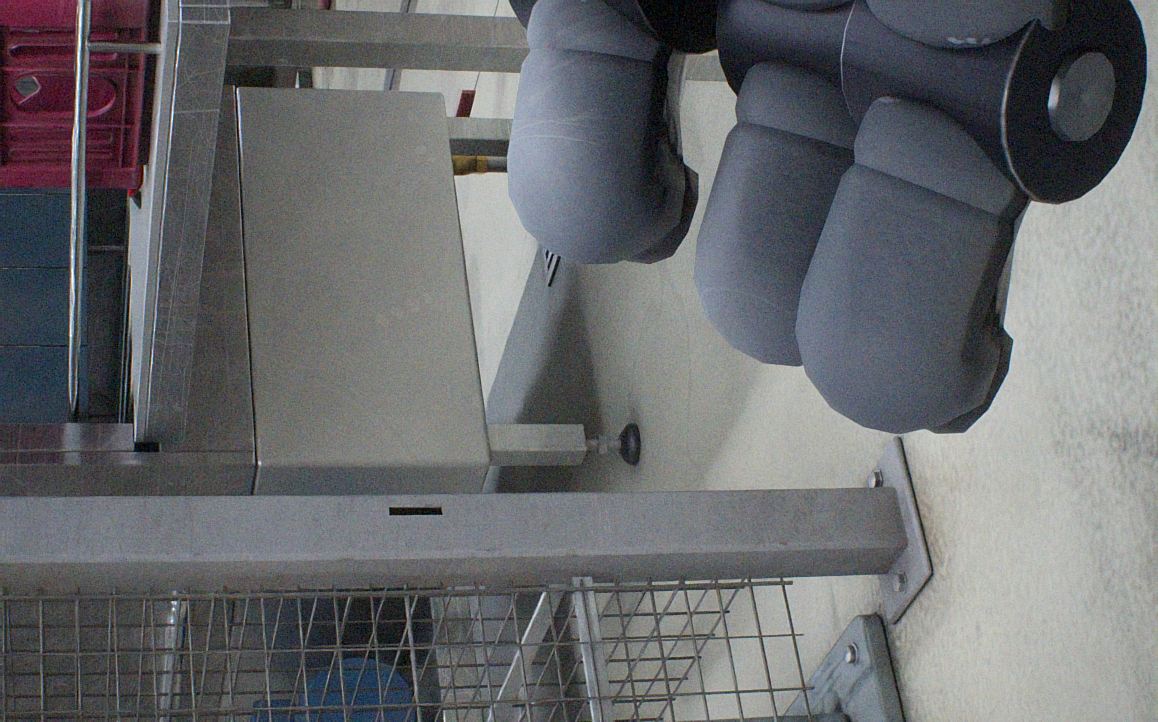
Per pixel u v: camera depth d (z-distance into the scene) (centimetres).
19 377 246.0
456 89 376.9
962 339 10.2
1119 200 142.4
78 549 159.5
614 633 271.3
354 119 277.2
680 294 243.7
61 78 207.3
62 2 188.7
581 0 12.5
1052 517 152.2
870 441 187.2
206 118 194.6
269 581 166.1
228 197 265.5
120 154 208.3
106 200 290.3
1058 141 10.1
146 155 211.0
